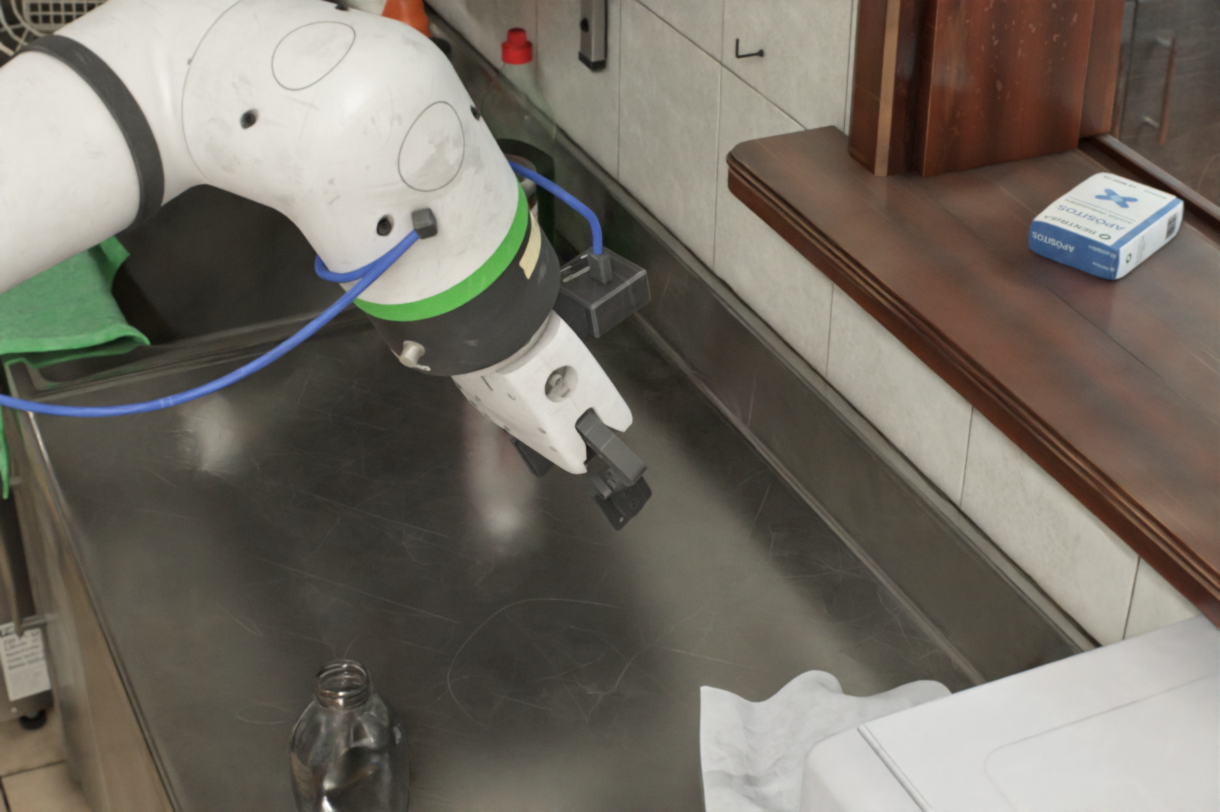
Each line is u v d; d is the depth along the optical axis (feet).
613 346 6.322
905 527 5.144
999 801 3.316
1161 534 3.653
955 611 4.994
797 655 5.038
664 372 6.191
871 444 5.231
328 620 5.137
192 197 7.545
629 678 4.958
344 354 6.265
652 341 6.343
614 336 6.374
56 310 6.469
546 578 5.302
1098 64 4.997
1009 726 3.479
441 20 7.750
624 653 5.041
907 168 4.892
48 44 3.146
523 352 3.461
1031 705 3.527
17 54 3.198
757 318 5.780
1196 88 9.490
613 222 6.491
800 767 4.576
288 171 3.036
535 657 5.024
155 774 4.712
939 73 4.735
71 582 6.242
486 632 5.106
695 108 5.879
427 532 5.470
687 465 5.760
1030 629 4.682
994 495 4.817
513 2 7.040
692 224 6.076
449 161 3.084
